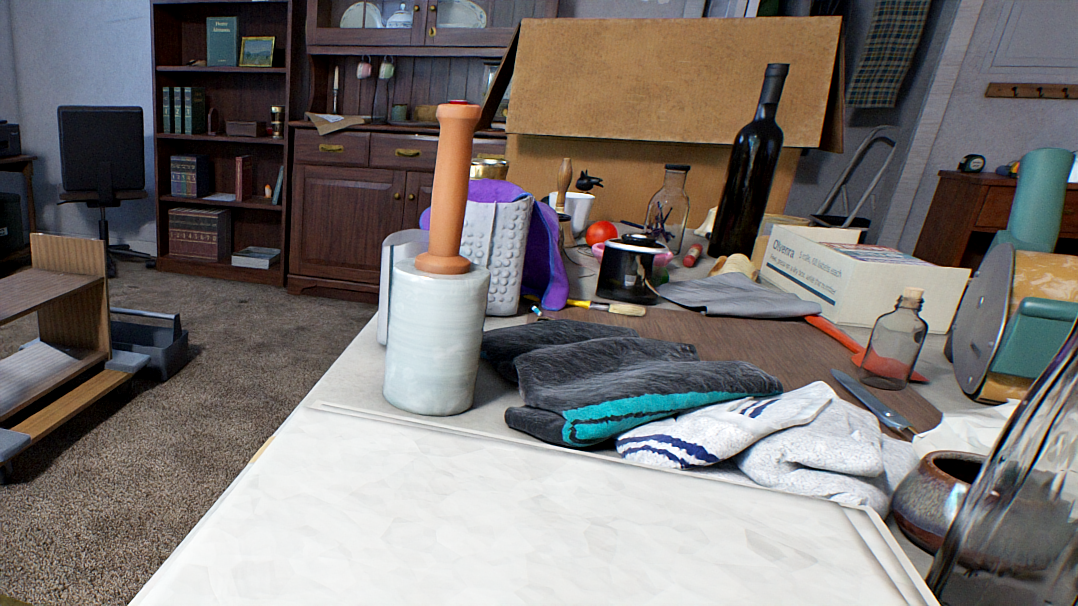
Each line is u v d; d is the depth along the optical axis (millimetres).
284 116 3595
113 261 4258
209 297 3597
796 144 1422
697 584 369
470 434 527
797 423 501
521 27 1604
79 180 3673
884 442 560
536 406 612
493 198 978
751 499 448
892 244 3017
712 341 835
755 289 988
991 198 2575
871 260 991
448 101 3471
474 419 629
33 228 4015
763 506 441
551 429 579
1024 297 629
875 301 895
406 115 3565
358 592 359
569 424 571
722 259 1144
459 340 608
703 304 931
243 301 3554
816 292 972
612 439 582
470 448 505
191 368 2713
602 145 1633
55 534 1700
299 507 431
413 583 366
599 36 1549
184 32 3851
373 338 825
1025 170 751
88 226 4519
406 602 352
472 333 613
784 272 1073
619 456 570
